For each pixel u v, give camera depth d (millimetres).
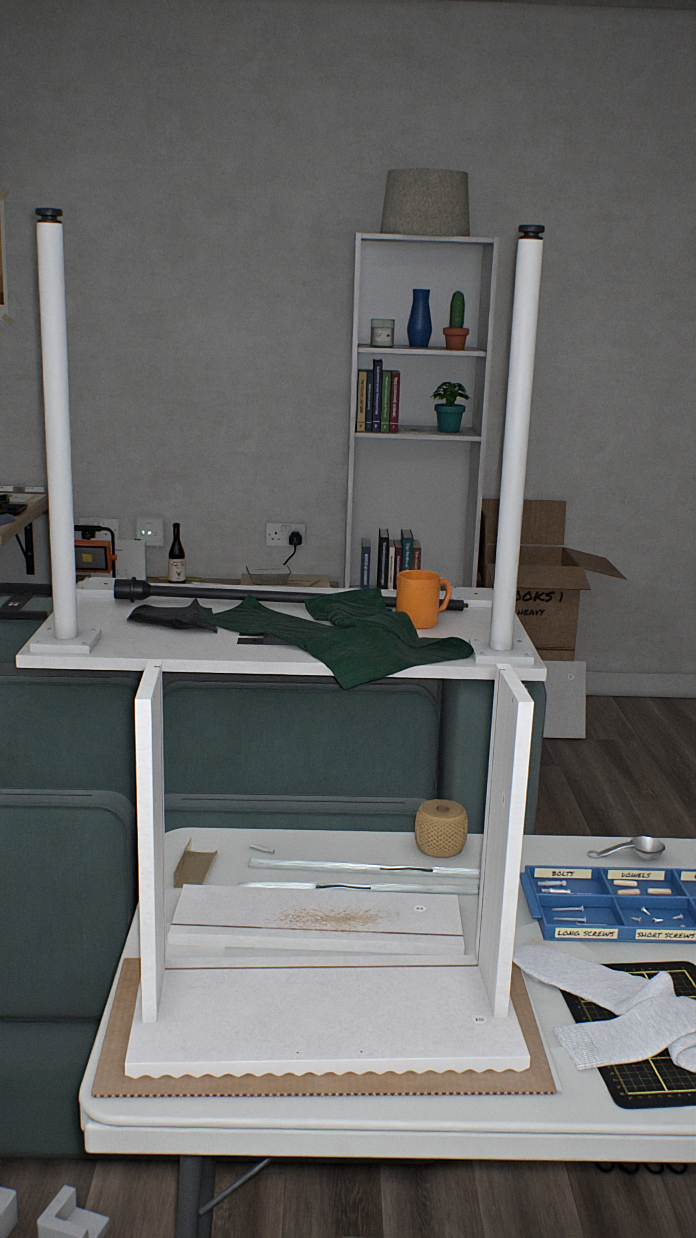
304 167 3855
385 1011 1201
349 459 3840
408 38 3747
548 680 3973
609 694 4396
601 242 3938
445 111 3812
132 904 2048
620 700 4356
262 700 2141
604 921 1422
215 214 3893
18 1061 1966
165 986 1230
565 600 3933
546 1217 1915
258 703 2139
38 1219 1801
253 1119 1073
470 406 4069
